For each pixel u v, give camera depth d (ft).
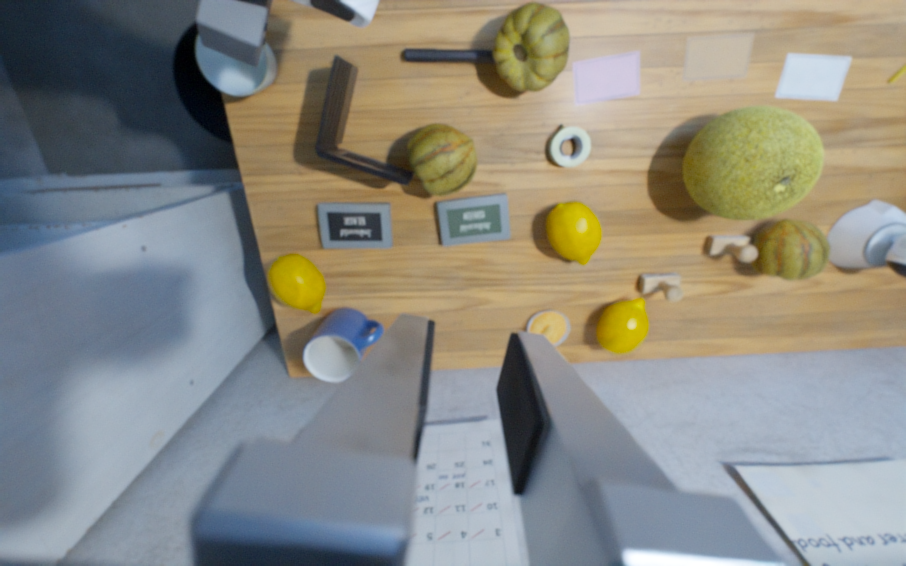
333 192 1.890
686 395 1.988
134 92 4.005
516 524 1.387
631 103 1.782
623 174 1.895
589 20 1.661
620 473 0.185
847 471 1.506
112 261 1.508
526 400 0.247
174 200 2.723
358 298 2.092
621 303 2.021
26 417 1.187
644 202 1.946
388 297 2.094
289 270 1.805
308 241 1.973
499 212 1.890
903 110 1.823
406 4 1.624
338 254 2.002
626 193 1.928
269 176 1.856
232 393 2.161
